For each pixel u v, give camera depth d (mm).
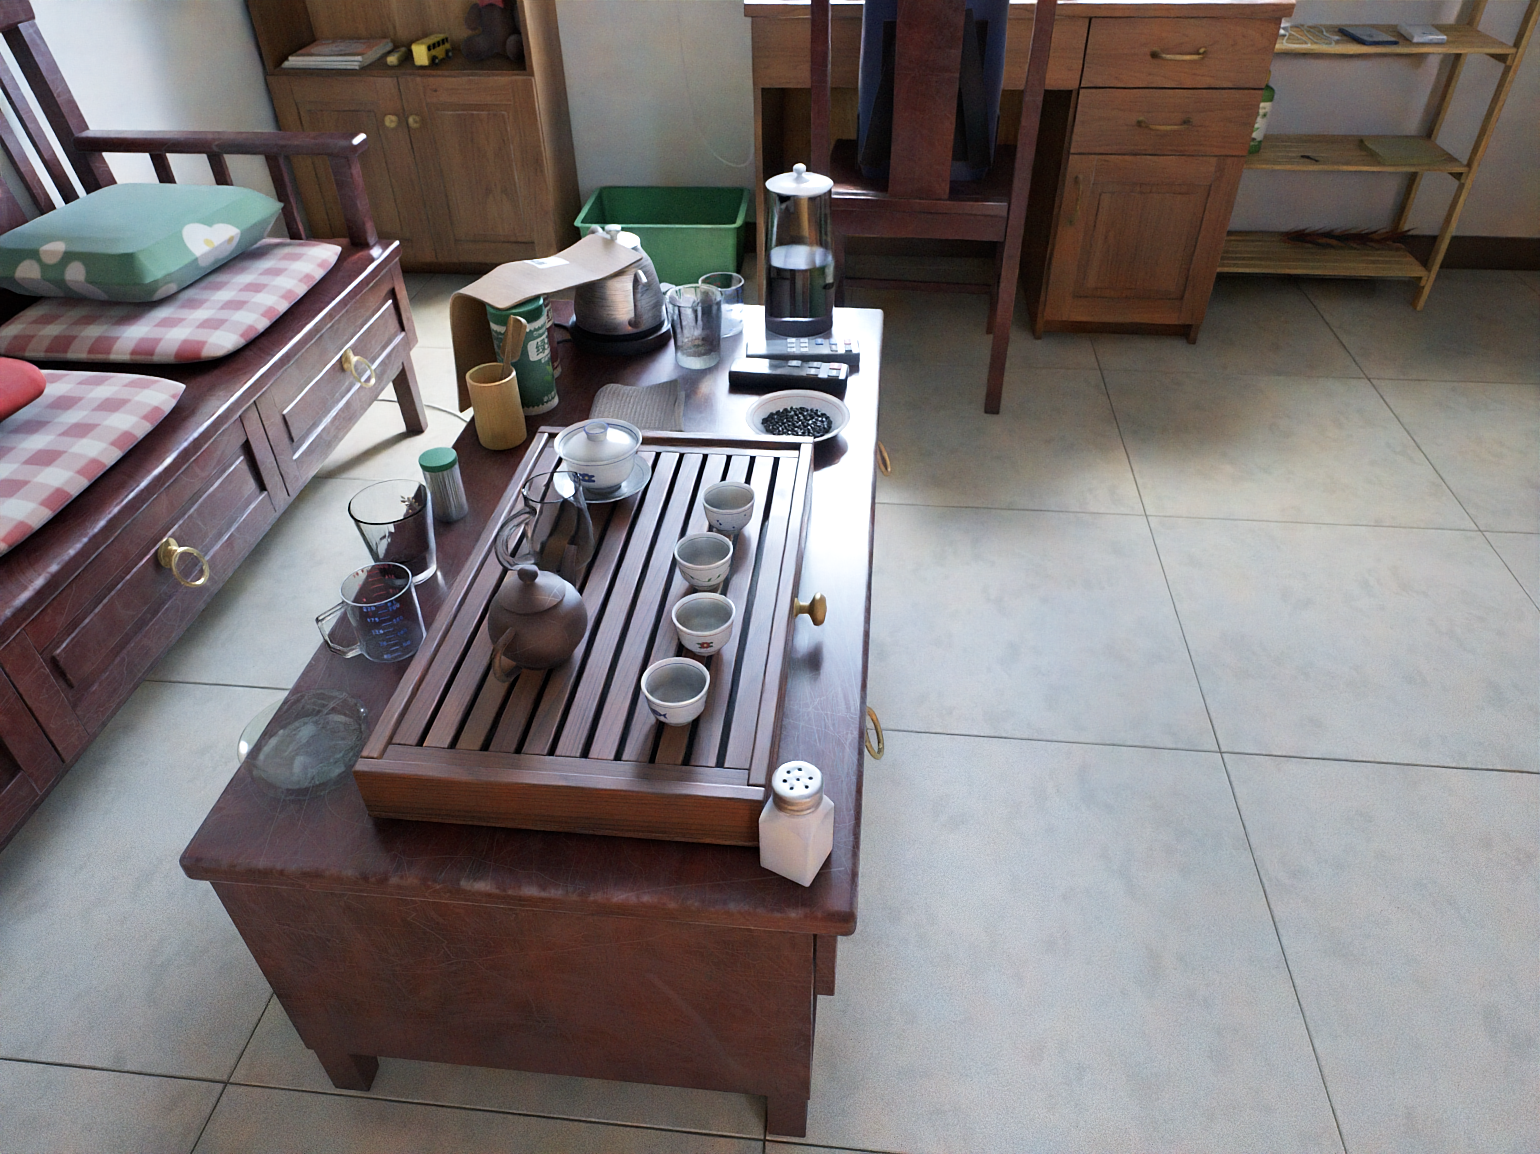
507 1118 1114
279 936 948
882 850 1379
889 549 1903
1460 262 2858
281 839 868
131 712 1607
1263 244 2774
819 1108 1116
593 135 2912
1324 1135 1085
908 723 1559
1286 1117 1100
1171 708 1574
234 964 1264
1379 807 1419
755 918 812
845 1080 1140
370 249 1987
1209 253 2375
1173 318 2480
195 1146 1099
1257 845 1374
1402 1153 1070
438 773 838
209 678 1665
